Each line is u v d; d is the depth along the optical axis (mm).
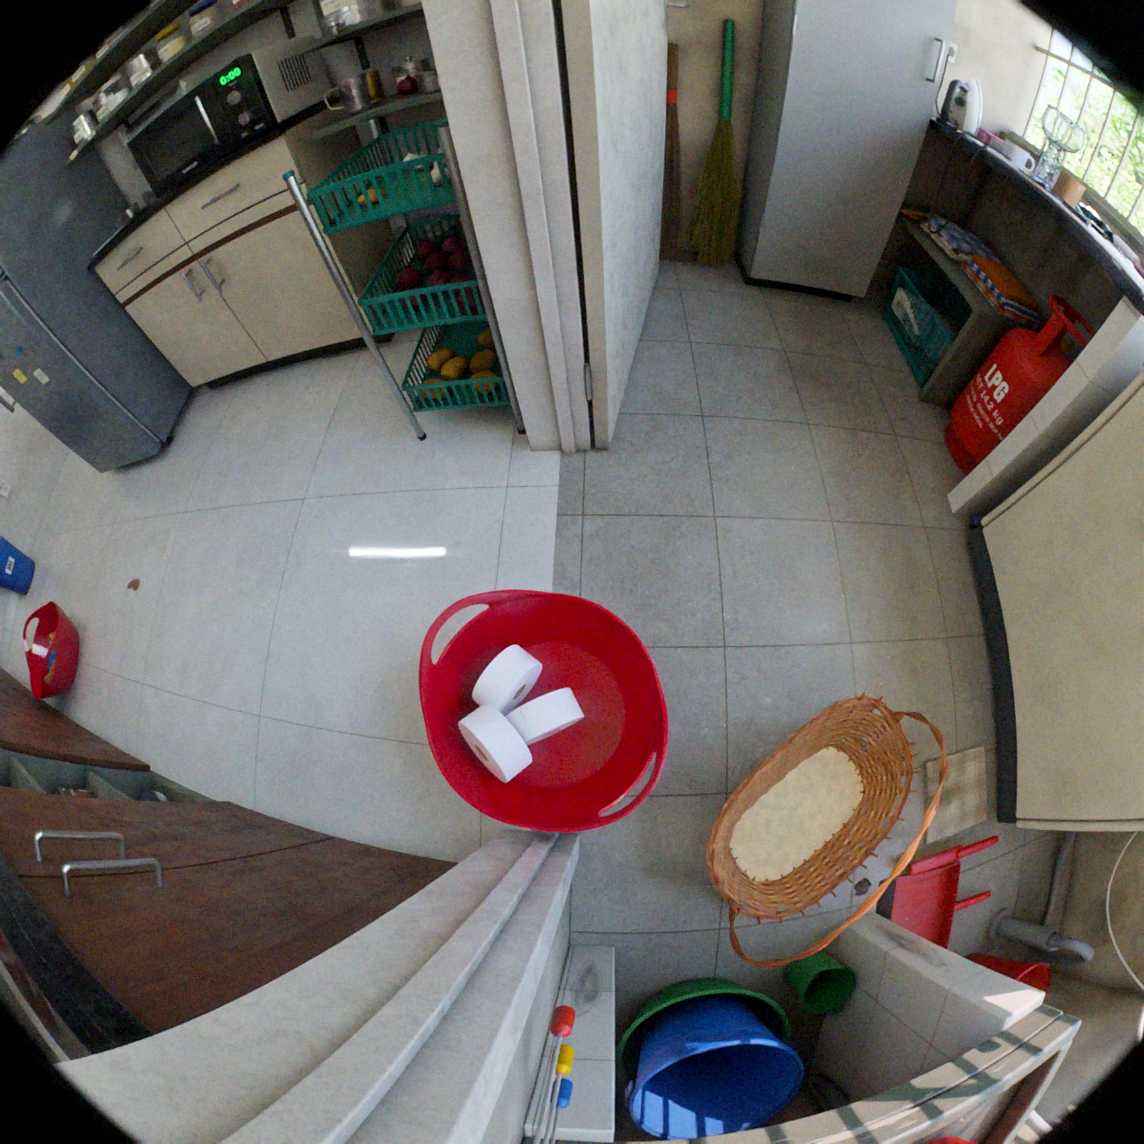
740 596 947
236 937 247
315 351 1302
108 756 653
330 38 342
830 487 1030
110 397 900
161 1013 92
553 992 468
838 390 1145
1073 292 575
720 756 835
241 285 907
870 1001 462
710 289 1325
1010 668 742
